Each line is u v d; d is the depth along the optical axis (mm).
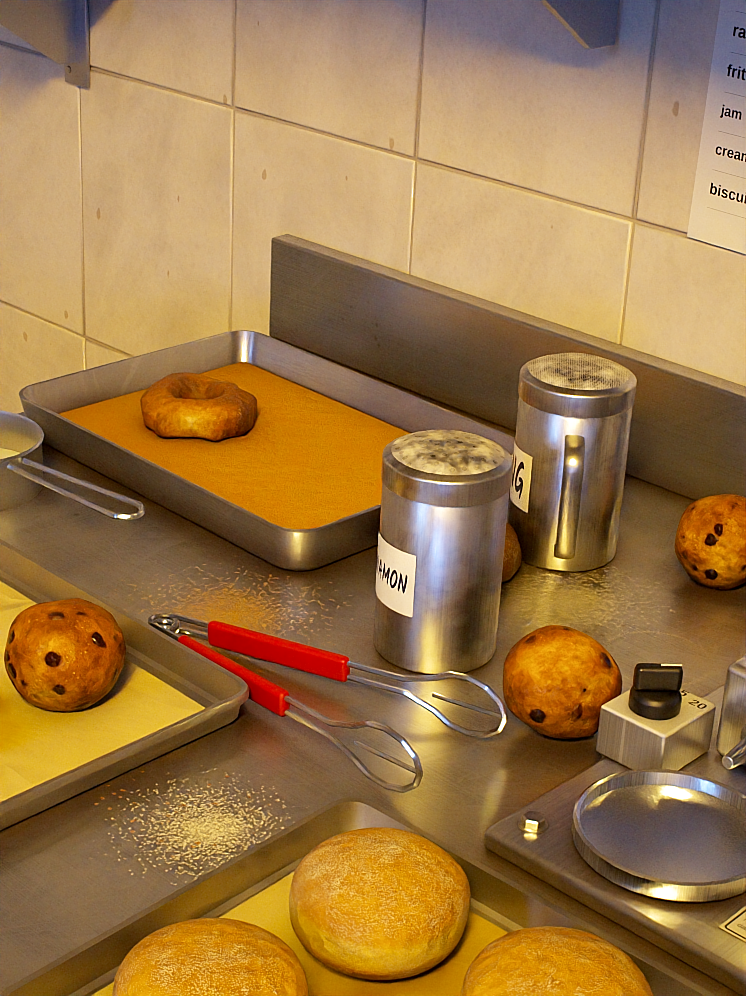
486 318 1330
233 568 1125
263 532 1115
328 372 1362
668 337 1252
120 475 1215
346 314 1430
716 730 957
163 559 1131
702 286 1221
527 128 1286
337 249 1452
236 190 1515
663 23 1185
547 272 1310
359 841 791
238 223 1525
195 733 941
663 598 1115
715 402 1210
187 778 915
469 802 907
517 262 1327
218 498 1137
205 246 1562
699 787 895
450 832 884
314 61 1412
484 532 987
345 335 1438
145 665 1009
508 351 1324
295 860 851
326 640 1049
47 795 877
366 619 1073
